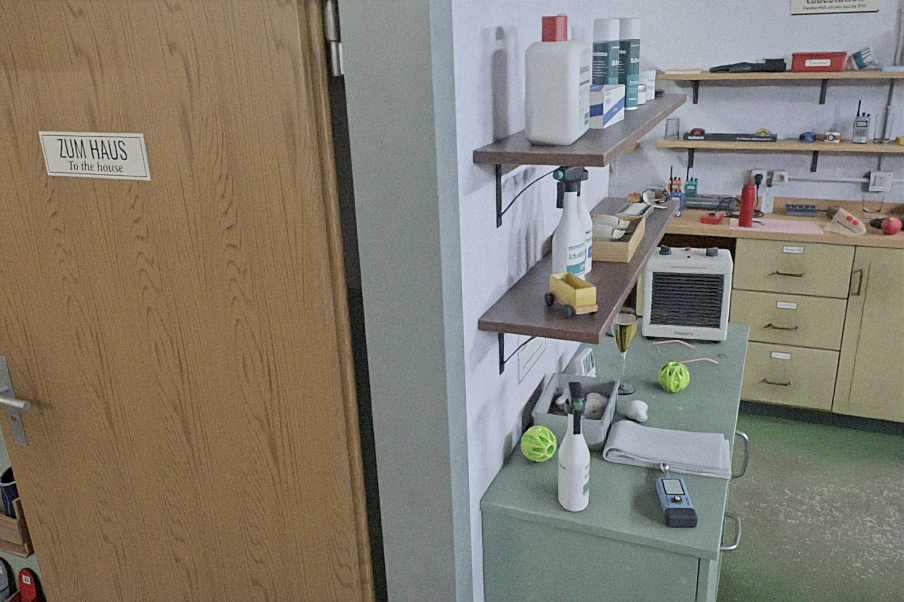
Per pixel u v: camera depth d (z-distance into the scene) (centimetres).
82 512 171.0
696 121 356.1
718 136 341.6
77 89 130.8
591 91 142.7
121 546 169.6
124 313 144.6
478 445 142.4
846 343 318.8
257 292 130.3
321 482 139.3
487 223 135.0
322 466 137.9
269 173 121.2
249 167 122.3
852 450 319.9
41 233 146.1
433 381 124.6
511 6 135.5
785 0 326.3
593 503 143.7
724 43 340.8
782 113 341.1
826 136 328.7
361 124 114.2
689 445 158.1
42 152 138.9
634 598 140.5
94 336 150.0
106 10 123.0
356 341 141.8
